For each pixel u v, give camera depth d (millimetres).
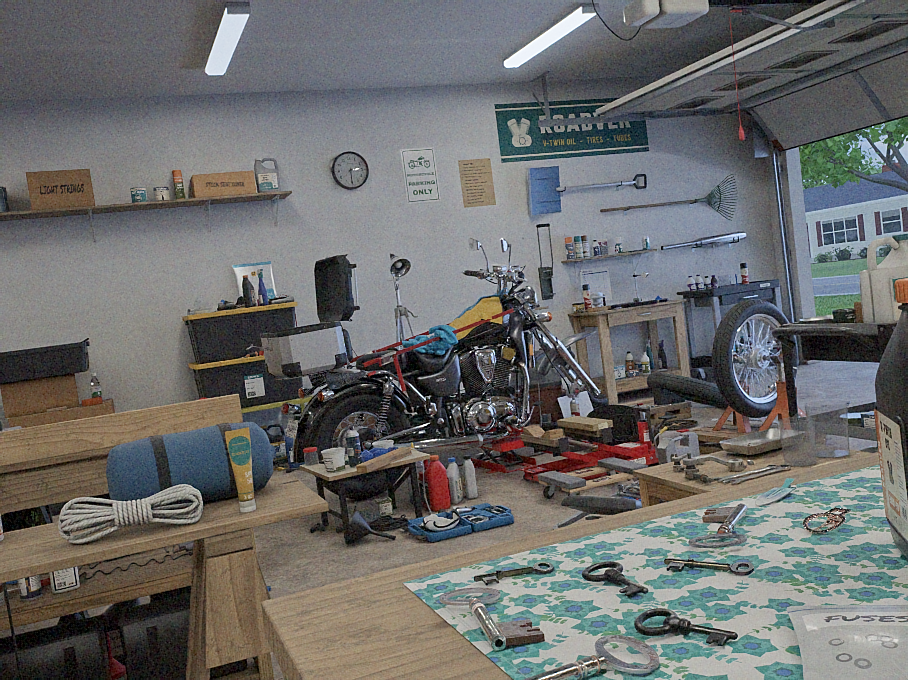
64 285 6352
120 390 6491
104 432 2343
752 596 707
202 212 6686
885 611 618
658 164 8130
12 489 2282
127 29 5062
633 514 986
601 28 6300
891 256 2745
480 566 869
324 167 7016
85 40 5163
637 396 7756
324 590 862
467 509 4361
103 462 2358
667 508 993
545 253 7725
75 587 2378
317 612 803
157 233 6572
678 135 8204
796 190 8346
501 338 5471
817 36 5806
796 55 6278
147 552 2668
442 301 7385
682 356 7655
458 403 5298
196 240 6672
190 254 6657
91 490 2349
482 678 624
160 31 5163
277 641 774
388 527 4349
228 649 1725
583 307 7701
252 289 6394
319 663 688
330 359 4816
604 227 7934
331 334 4819
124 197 6489
